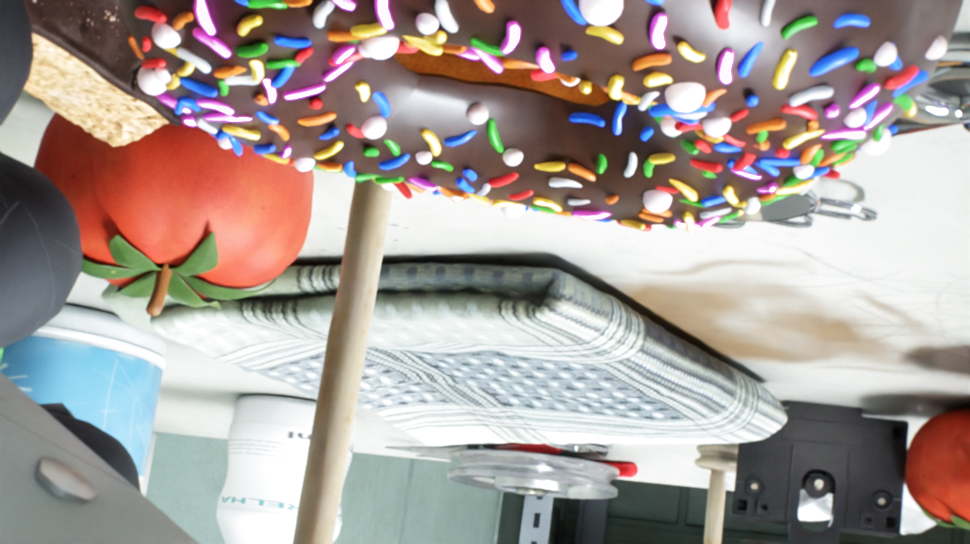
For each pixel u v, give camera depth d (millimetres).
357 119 191
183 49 169
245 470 738
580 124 196
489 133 198
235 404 760
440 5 141
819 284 399
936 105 254
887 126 175
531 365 469
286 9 154
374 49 155
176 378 737
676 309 447
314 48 164
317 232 419
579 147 198
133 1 170
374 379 537
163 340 608
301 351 508
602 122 193
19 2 150
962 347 446
